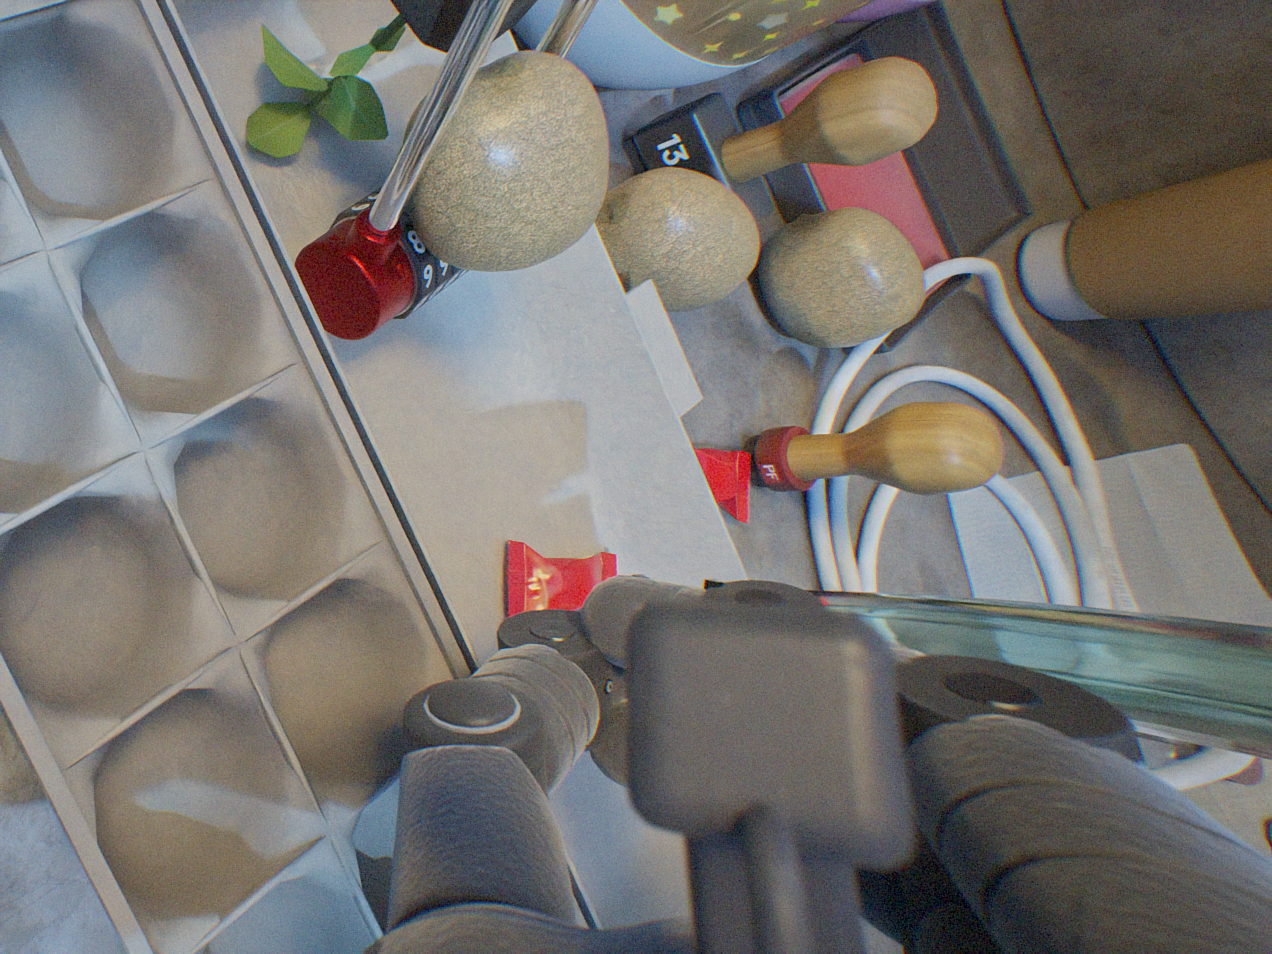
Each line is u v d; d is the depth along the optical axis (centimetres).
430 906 15.2
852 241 33.2
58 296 21.7
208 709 23.8
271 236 23.9
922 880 16.5
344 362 28.2
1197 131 44.6
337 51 29.7
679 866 29.7
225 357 25.0
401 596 24.7
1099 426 45.5
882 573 38.1
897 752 7.0
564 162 22.1
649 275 30.3
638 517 31.1
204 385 24.8
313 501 25.3
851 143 28.5
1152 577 44.6
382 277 25.0
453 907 13.4
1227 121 44.2
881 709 7.1
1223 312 41.9
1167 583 44.9
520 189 22.2
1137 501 45.3
